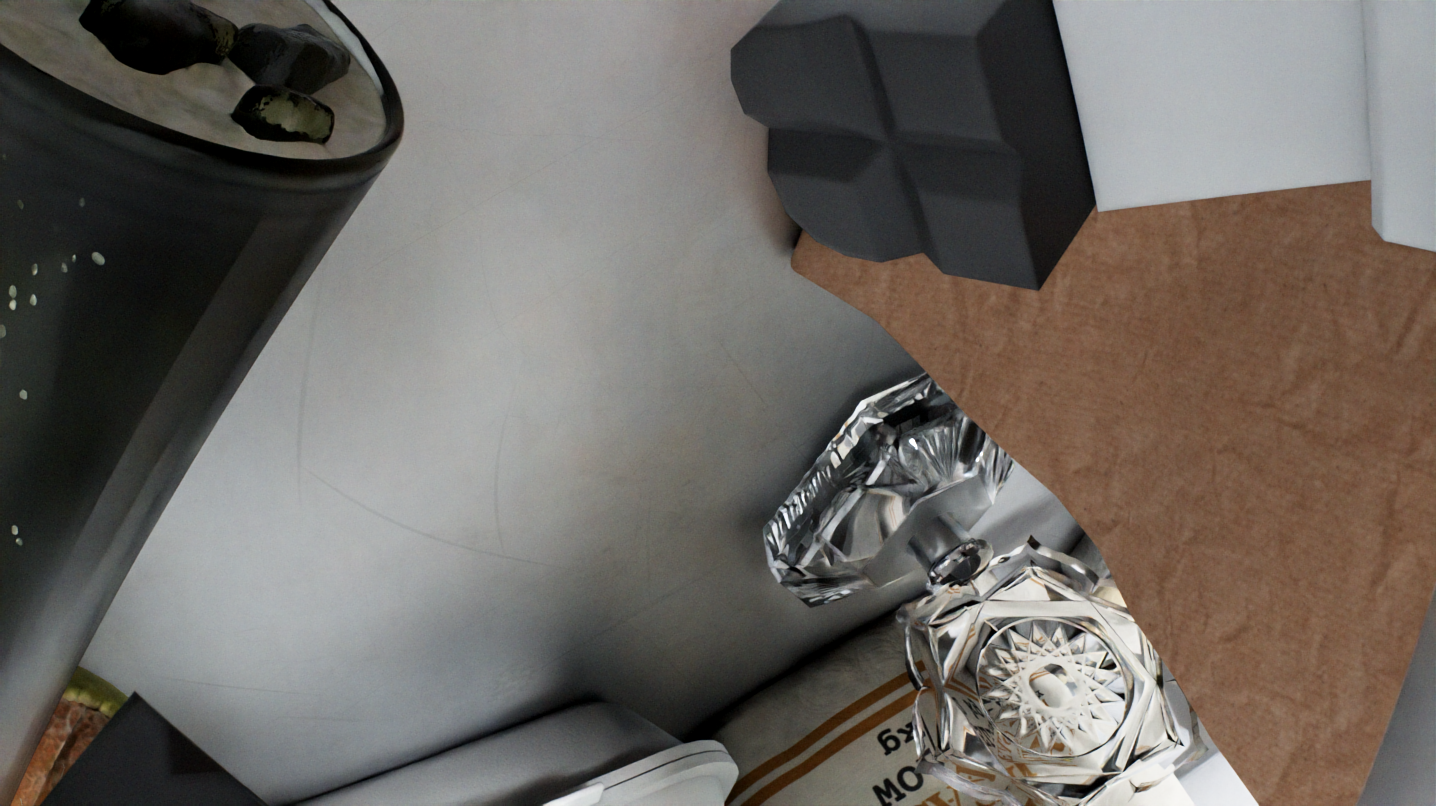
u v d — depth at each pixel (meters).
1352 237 0.172
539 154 0.222
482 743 0.372
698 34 0.221
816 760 0.453
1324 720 0.187
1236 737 0.206
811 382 0.330
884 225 0.077
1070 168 0.072
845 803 0.440
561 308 0.256
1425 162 0.061
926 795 0.438
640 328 0.275
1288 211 0.185
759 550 0.387
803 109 0.072
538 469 0.292
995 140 0.065
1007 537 0.506
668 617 0.387
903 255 0.078
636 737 0.380
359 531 0.272
